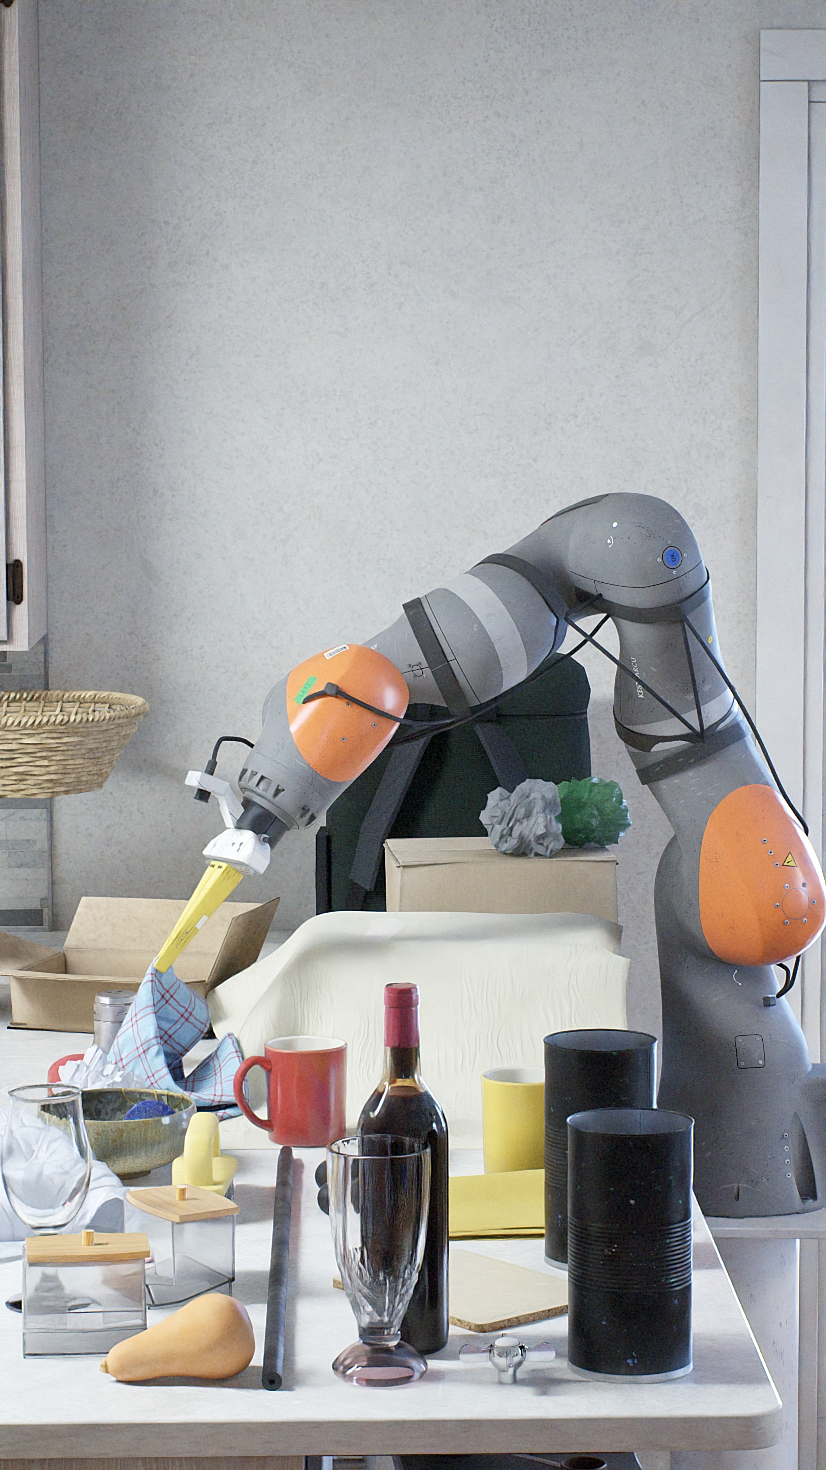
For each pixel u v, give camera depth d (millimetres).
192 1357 2788
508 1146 3455
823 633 4934
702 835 4000
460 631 3860
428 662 3869
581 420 4902
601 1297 2796
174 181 4852
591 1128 2865
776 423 4890
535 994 3852
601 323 4887
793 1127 4072
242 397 4887
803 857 4007
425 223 4867
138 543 4906
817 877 4017
